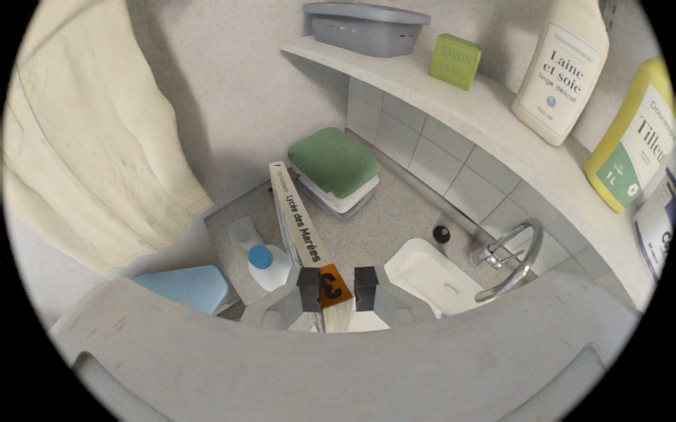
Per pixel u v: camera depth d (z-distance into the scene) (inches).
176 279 15.72
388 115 23.78
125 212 9.24
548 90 5.74
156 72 10.10
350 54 12.26
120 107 6.48
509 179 14.60
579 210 3.90
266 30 14.84
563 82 4.84
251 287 16.36
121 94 6.16
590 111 6.28
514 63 10.34
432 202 24.07
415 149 23.06
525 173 5.82
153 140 9.11
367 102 25.30
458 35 12.86
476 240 20.12
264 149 23.03
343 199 19.94
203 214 21.01
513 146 6.30
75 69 3.05
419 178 24.52
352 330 20.29
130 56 5.64
